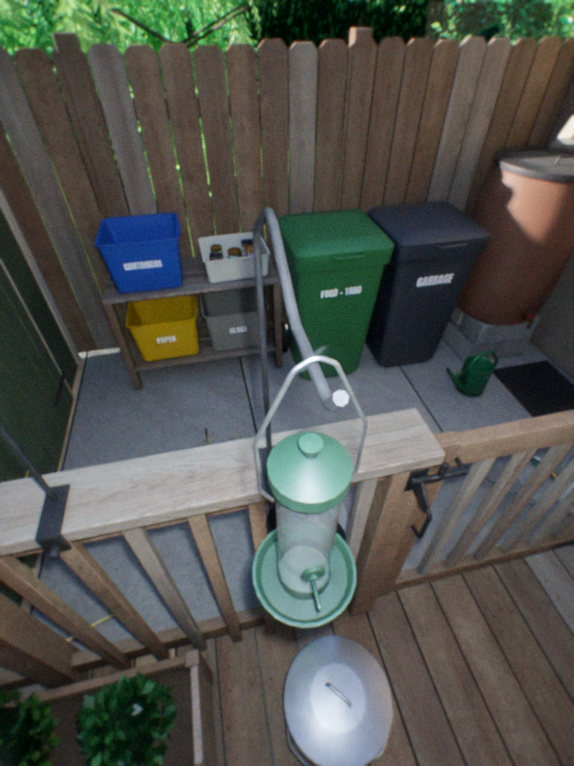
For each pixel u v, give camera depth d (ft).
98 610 5.051
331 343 7.465
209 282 7.008
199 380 8.156
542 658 4.667
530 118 7.473
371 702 3.482
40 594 2.824
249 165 6.926
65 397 7.264
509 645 4.763
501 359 8.613
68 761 3.430
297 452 1.192
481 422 7.312
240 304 8.529
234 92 6.185
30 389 6.005
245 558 5.522
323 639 3.855
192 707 3.564
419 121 7.103
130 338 8.701
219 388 7.983
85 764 3.422
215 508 2.443
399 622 4.943
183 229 7.400
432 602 5.108
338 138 6.958
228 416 7.437
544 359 8.609
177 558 5.524
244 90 6.197
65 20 7.145
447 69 6.628
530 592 5.192
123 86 5.838
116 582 5.296
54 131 6.007
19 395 5.656
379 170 7.487
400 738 4.160
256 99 6.310
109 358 8.675
